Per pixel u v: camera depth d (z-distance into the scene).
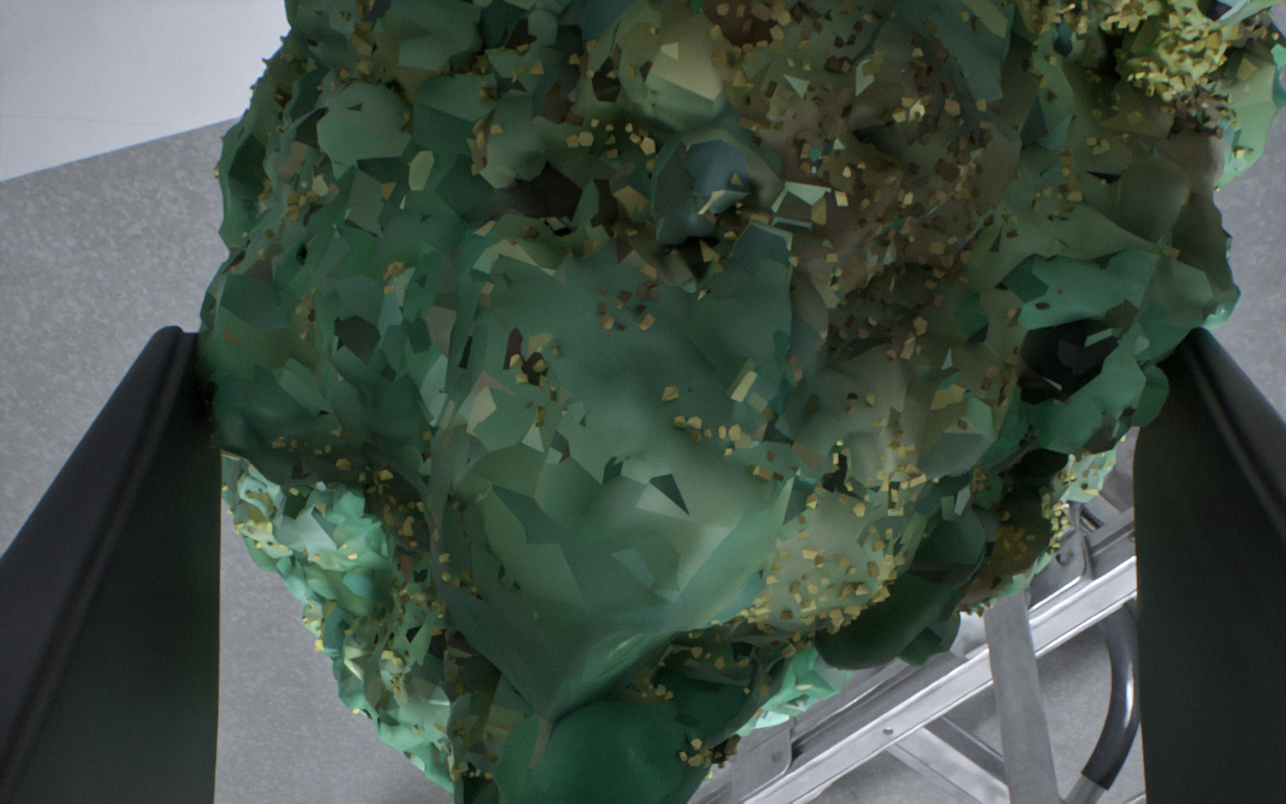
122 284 1.349
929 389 0.099
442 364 0.098
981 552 0.109
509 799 0.116
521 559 0.096
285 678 1.703
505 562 0.097
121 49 0.296
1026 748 1.079
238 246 0.115
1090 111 0.111
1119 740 1.470
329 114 0.101
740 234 0.093
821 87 0.089
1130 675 1.448
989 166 0.095
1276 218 1.260
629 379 0.092
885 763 1.765
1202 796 0.113
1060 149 0.105
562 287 0.094
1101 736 1.482
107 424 0.106
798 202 0.093
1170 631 0.117
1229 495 0.106
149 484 0.104
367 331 0.104
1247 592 0.104
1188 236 0.110
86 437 0.105
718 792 1.429
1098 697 1.675
